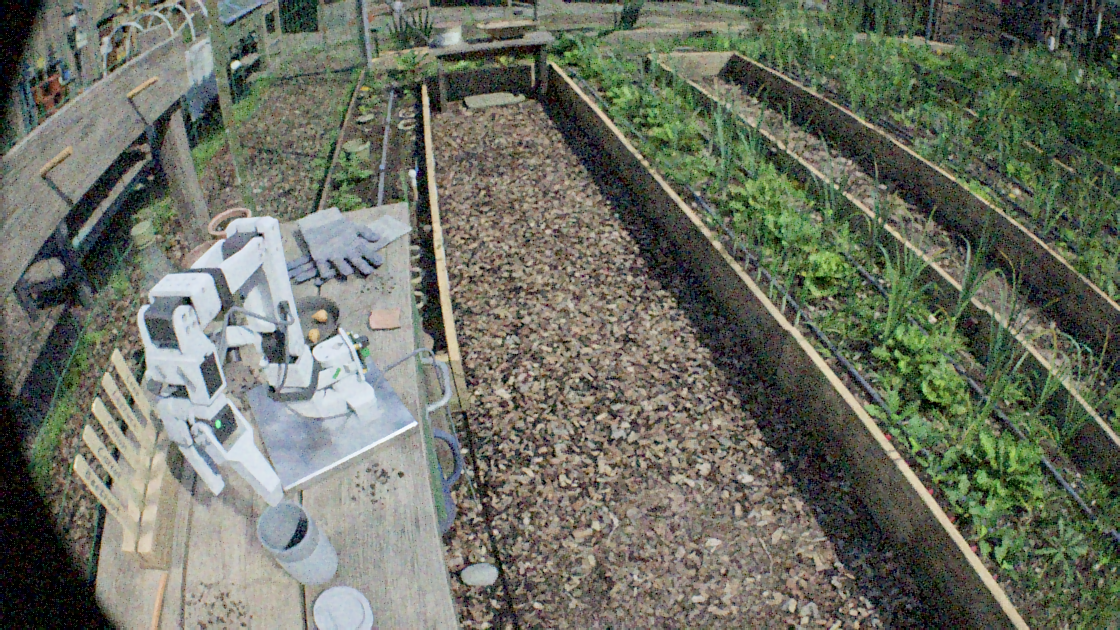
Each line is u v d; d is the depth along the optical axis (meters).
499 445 1.490
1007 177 2.885
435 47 3.557
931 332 1.726
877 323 1.726
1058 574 0.913
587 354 1.807
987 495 1.175
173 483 0.460
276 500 0.355
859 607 1.058
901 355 1.586
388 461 0.562
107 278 1.922
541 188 2.759
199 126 3.841
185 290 0.322
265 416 0.573
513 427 1.545
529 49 3.869
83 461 0.313
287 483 0.500
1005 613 0.797
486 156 3.081
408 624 0.403
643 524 1.287
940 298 1.895
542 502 1.345
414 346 0.732
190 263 0.707
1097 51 9.338
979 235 2.456
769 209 2.344
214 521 0.449
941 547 1.022
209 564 0.402
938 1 6.485
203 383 0.317
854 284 1.915
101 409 0.374
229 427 0.343
